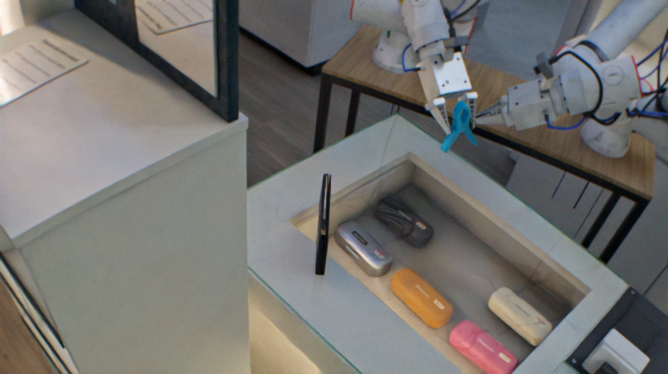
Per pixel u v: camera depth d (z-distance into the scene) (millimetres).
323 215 1105
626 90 915
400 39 1554
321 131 1783
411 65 1623
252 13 3073
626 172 1533
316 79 3137
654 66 2012
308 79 3127
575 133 1597
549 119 1000
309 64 3031
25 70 734
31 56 754
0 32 941
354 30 3084
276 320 1259
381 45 1602
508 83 1693
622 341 1057
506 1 4142
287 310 1119
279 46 3084
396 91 1575
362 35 1733
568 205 2413
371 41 1718
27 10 808
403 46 1572
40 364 1980
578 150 1551
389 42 1574
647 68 1987
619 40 1036
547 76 946
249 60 3171
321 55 3046
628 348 1050
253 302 1297
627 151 1594
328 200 1146
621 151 1550
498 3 4093
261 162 2692
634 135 1652
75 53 766
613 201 1896
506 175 2889
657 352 1180
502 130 1544
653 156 1606
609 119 1002
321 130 1780
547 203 2490
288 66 3179
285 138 2812
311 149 2789
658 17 1999
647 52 2075
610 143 1532
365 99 3086
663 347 1190
